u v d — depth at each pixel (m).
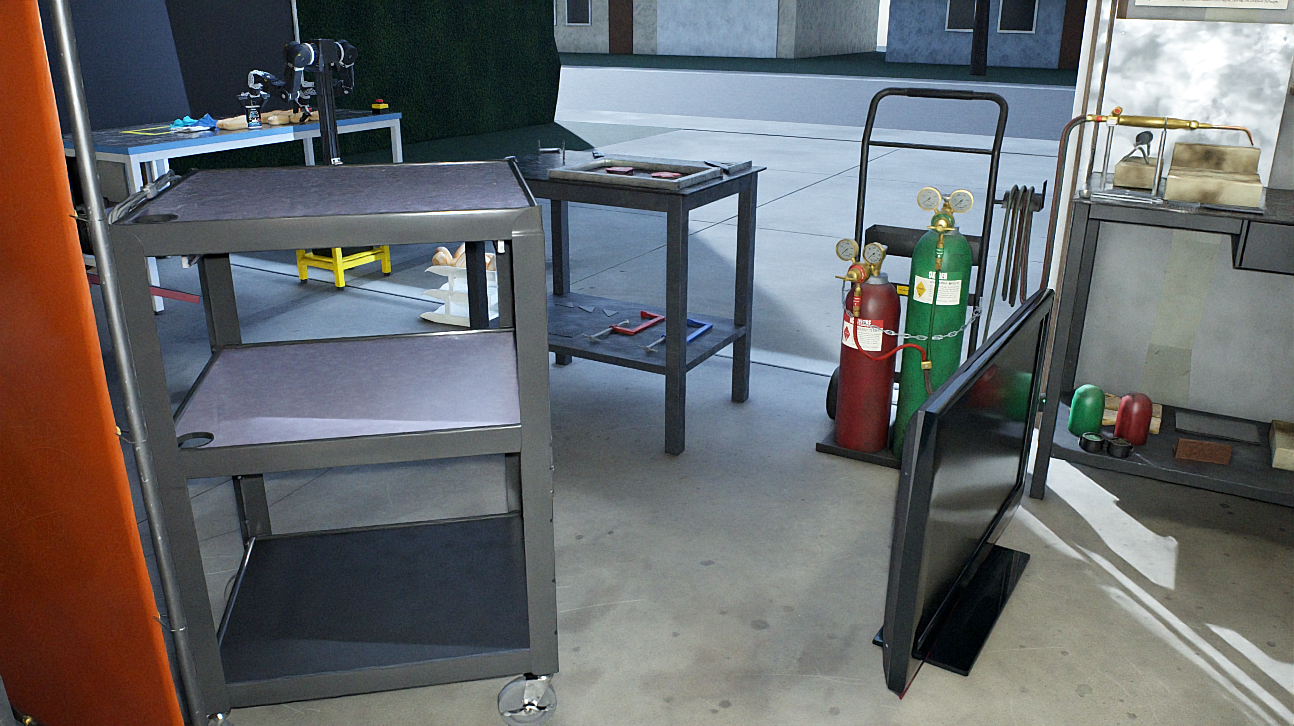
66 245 1.011
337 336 4.226
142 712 1.270
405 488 2.881
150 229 1.427
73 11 4.686
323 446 1.600
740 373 3.487
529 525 1.732
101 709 1.340
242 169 1.937
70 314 1.046
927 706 1.974
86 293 1.020
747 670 2.087
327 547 2.191
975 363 1.949
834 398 3.265
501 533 2.259
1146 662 2.101
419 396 1.806
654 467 3.022
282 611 1.952
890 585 1.909
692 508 2.773
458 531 2.266
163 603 2.303
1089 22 2.879
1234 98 2.711
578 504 2.793
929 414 1.713
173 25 5.165
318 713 1.946
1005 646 2.162
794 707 1.973
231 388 1.839
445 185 1.764
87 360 1.058
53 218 1.009
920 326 2.867
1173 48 2.751
